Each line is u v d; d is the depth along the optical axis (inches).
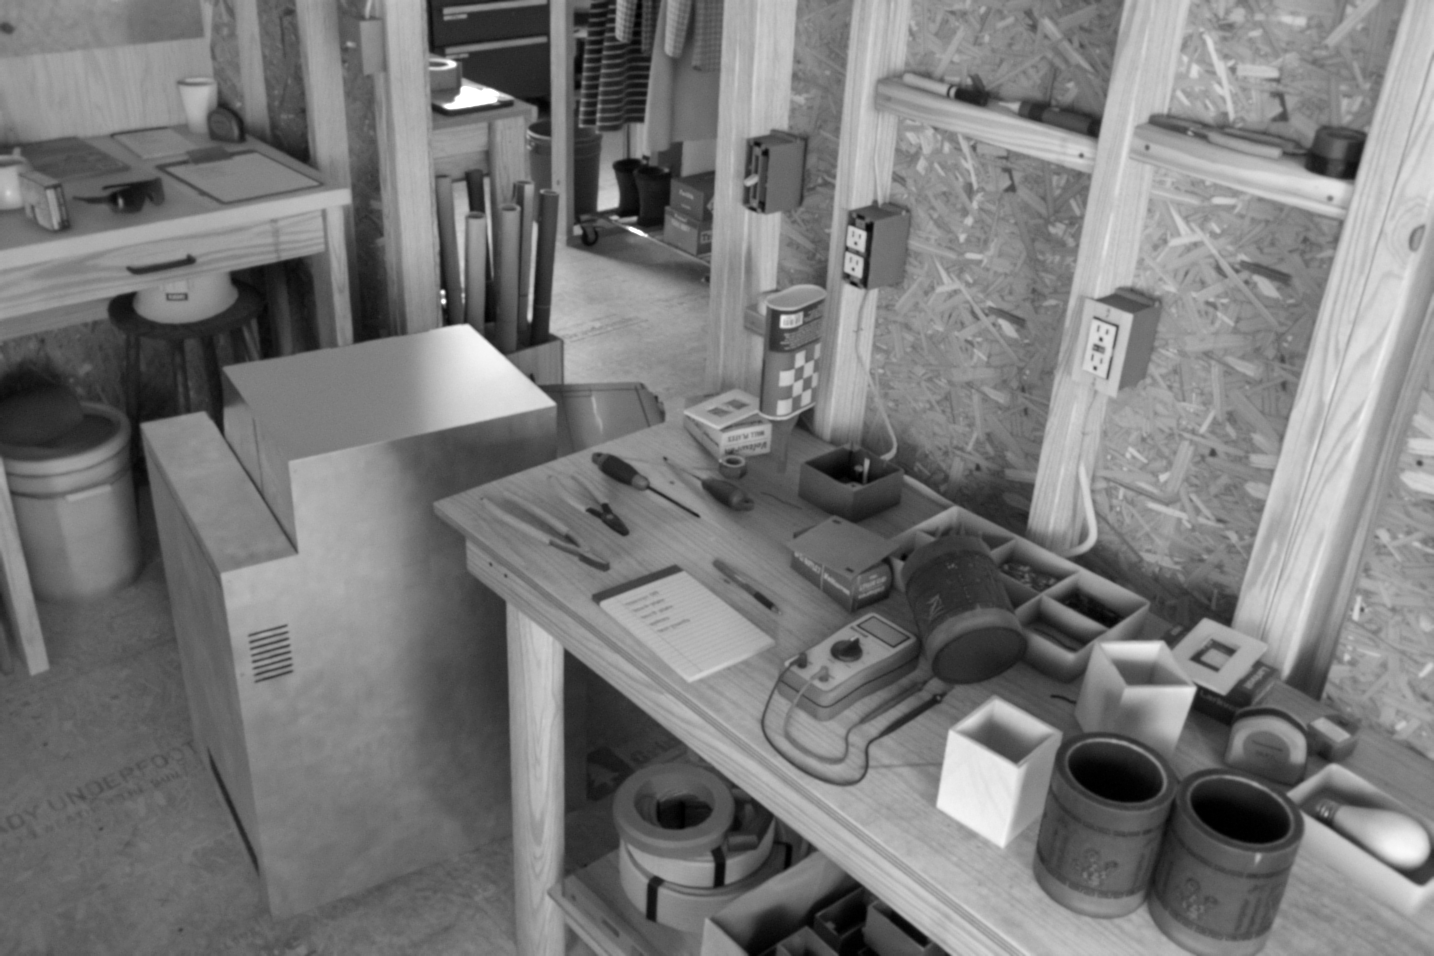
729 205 83.80
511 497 74.16
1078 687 62.64
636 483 75.85
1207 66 61.62
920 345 79.50
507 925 92.50
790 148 80.03
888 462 76.12
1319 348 58.29
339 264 116.95
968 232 74.48
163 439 90.18
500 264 130.45
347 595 82.05
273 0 127.62
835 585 67.26
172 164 116.44
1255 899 47.57
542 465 78.28
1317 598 63.13
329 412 81.57
